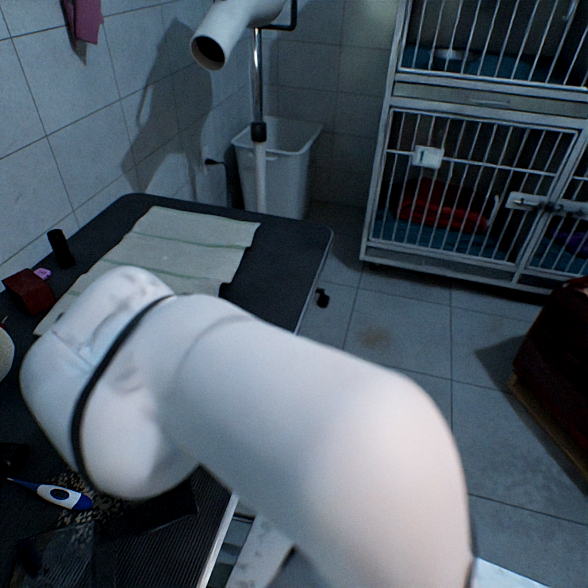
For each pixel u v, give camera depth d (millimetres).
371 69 1908
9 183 896
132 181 1319
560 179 1392
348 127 2103
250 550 597
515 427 1329
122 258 908
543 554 1052
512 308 1762
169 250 936
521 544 1068
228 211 1081
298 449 144
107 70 1113
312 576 180
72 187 1076
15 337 731
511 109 1300
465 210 1824
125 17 1139
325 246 976
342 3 1776
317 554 146
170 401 201
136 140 1296
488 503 1145
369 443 137
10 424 604
